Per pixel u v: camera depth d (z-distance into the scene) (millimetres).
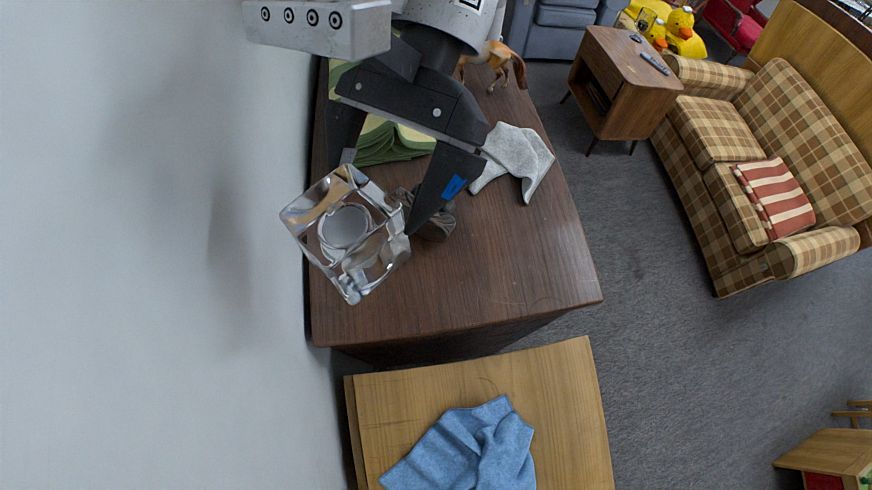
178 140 229
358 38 118
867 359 1167
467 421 551
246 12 138
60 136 111
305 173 645
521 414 558
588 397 565
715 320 1340
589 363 614
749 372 1219
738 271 1170
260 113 418
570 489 495
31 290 93
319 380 547
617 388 1241
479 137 225
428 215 252
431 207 246
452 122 216
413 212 254
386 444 538
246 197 366
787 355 1234
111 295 146
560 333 1344
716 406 1169
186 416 193
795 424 1078
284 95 528
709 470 1049
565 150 1724
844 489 646
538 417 555
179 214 229
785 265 902
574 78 1657
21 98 86
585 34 1386
